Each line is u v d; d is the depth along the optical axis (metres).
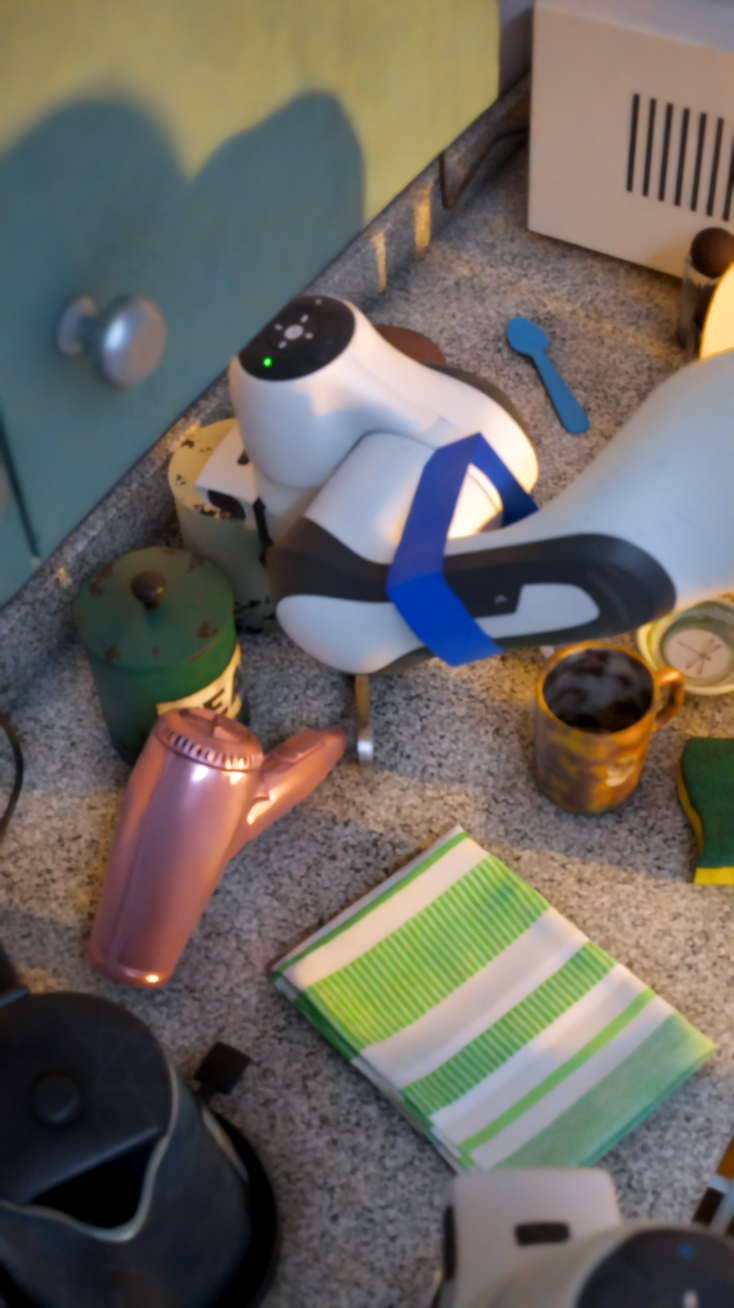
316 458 0.874
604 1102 0.924
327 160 0.678
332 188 0.693
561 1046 0.955
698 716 1.128
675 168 1.347
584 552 0.695
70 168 0.516
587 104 1.342
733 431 0.653
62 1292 0.759
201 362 0.651
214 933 1.019
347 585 0.793
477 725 1.125
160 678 1.007
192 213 0.598
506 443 0.850
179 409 0.650
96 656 1.003
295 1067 0.957
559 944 0.998
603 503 0.694
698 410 0.671
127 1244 0.717
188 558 1.054
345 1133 0.929
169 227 0.587
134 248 0.572
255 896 1.037
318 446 0.865
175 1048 0.965
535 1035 0.958
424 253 1.485
